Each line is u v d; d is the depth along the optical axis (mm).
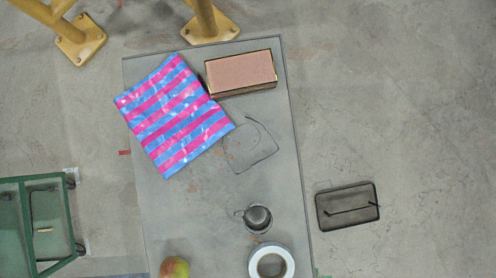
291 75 1814
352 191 1776
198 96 928
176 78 940
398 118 1803
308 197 1779
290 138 946
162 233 931
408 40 1827
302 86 1811
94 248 1762
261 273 921
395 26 1832
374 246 1764
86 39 1789
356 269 1757
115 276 1753
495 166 1788
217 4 1837
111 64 1818
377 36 1828
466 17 1837
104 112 1803
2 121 1800
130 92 939
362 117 1803
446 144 1795
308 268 925
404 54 1823
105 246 1762
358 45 1825
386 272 1755
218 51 959
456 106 1807
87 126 1799
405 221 1771
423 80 1815
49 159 1788
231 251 928
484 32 1832
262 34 1827
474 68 1820
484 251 1760
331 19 1833
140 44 1824
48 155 1790
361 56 1821
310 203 1777
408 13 1836
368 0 1840
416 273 1754
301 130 1798
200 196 937
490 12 1840
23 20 1834
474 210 1774
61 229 1639
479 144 1795
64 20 1542
